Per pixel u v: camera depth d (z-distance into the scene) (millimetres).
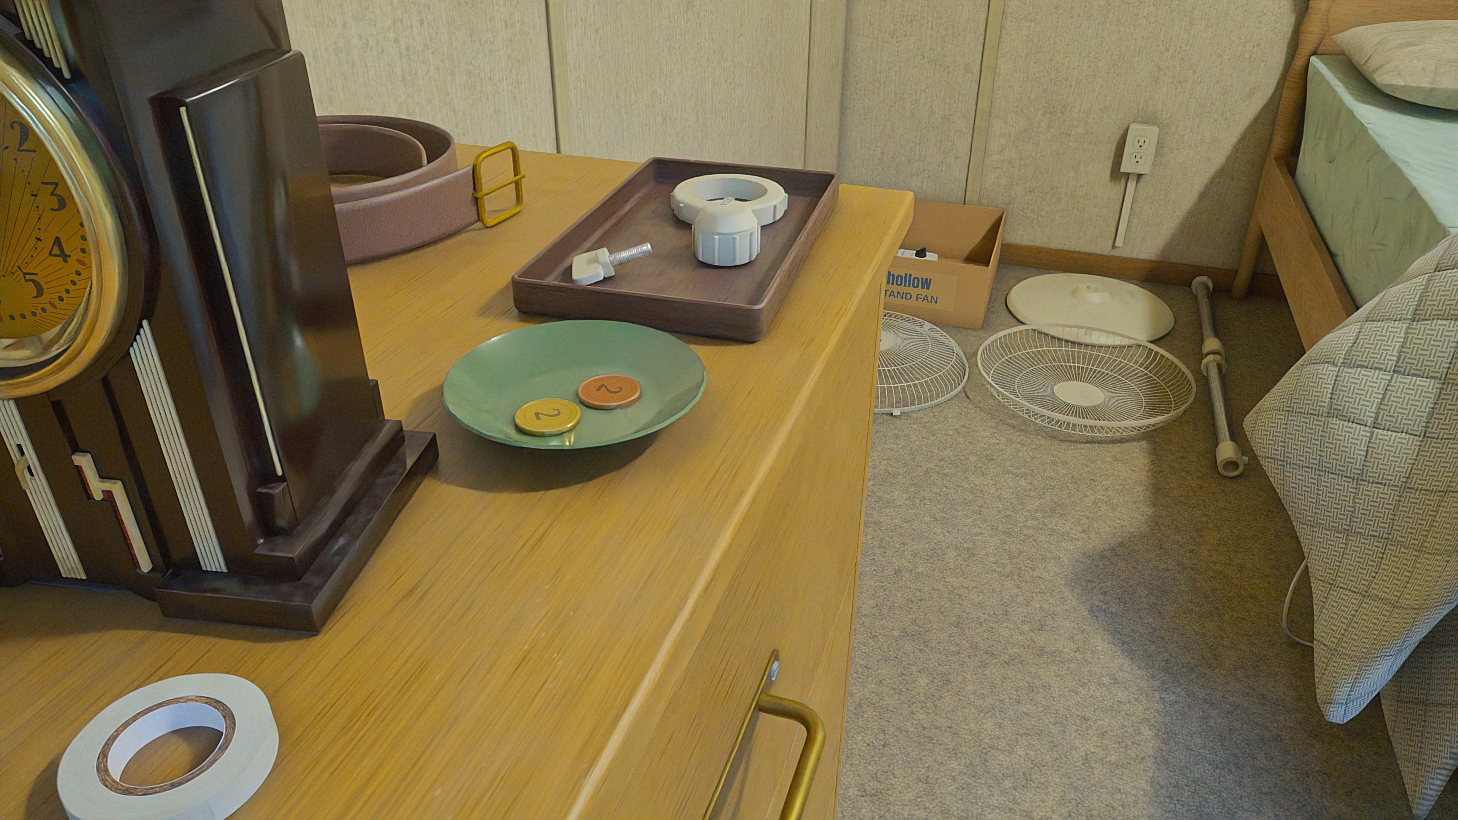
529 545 321
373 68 862
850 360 567
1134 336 2320
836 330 456
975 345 2320
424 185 519
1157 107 2437
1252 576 1618
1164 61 2384
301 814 234
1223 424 1953
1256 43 2305
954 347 2207
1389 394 1146
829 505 582
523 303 463
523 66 1097
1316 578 1181
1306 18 2215
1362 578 1108
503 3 1038
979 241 2709
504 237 553
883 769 1287
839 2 2463
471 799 238
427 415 389
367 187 526
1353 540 1144
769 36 1952
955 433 1989
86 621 289
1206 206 2511
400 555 316
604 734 255
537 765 246
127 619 290
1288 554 1667
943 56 2536
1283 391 1275
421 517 333
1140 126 2436
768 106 2026
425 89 937
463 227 550
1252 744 1323
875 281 528
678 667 292
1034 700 1389
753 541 411
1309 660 1456
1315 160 2067
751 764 487
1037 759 1302
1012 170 2619
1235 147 2425
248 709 250
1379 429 1146
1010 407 2026
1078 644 1483
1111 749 1316
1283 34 2280
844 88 2654
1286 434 1255
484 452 367
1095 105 2479
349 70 833
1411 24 1981
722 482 351
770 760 535
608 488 348
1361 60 1931
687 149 1625
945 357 2161
